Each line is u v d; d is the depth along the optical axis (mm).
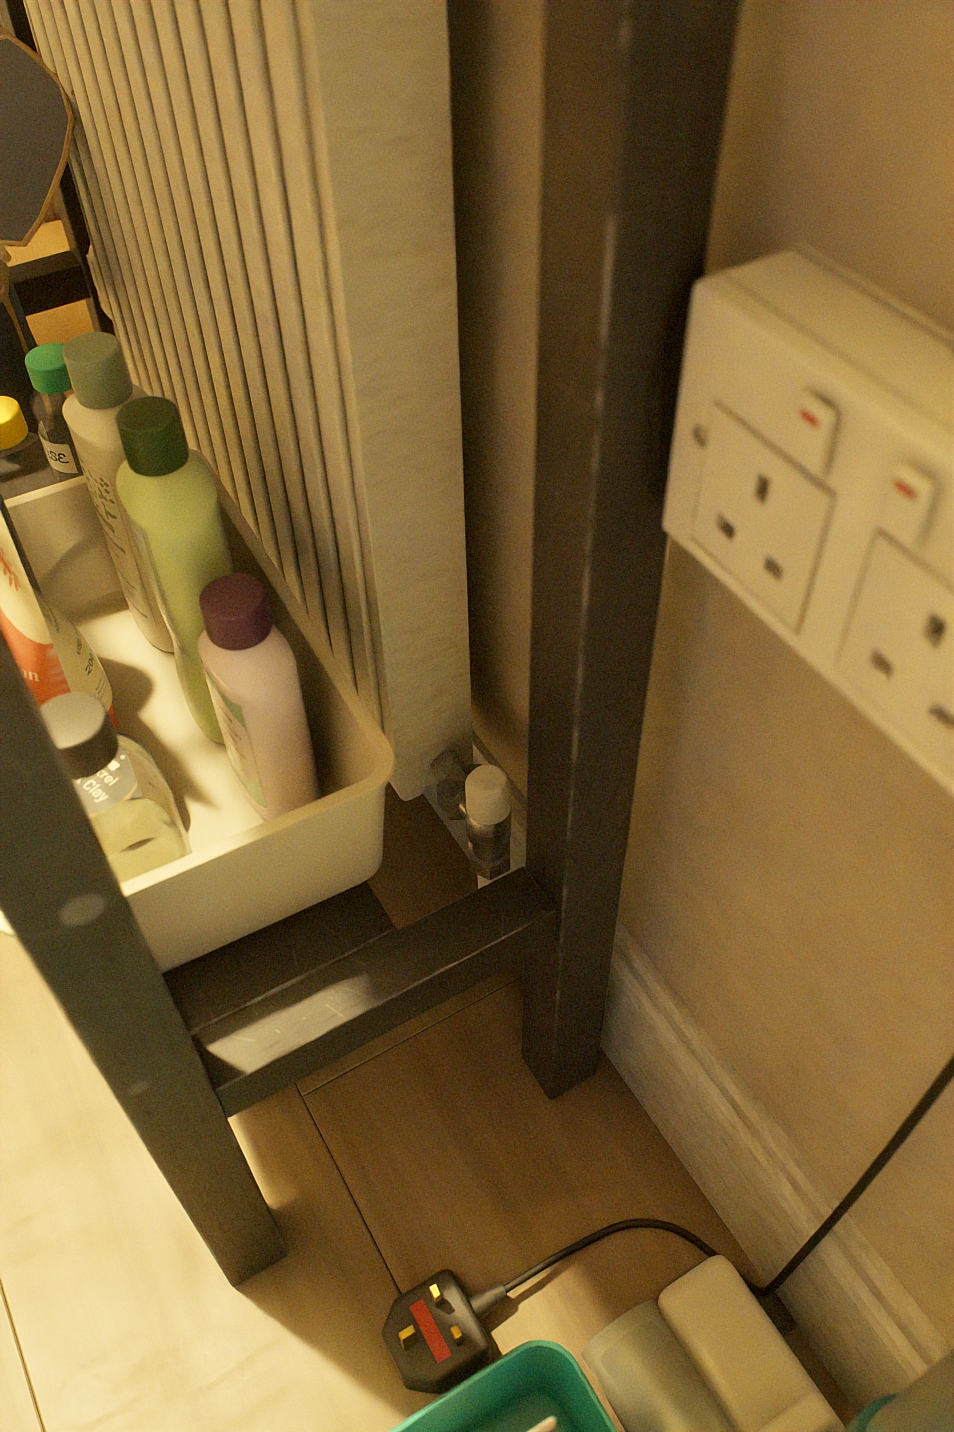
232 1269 632
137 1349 633
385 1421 608
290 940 550
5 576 553
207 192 553
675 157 296
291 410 577
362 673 648
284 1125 712
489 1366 534
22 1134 713
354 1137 706
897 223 297
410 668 622
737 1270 651
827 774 422
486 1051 740
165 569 530
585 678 430
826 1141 543
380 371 486
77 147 763
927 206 286
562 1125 708
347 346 470
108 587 695
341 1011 526
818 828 442
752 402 314
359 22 388
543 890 564
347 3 382
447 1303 620
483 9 420
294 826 492
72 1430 609
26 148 745
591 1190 682
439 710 660
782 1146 576
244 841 485
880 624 304
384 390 493
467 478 602
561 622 422
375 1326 638
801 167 317
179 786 607
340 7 382
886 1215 520
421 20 398
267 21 405
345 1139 705
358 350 473
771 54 311
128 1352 632
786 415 304
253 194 495
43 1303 649
